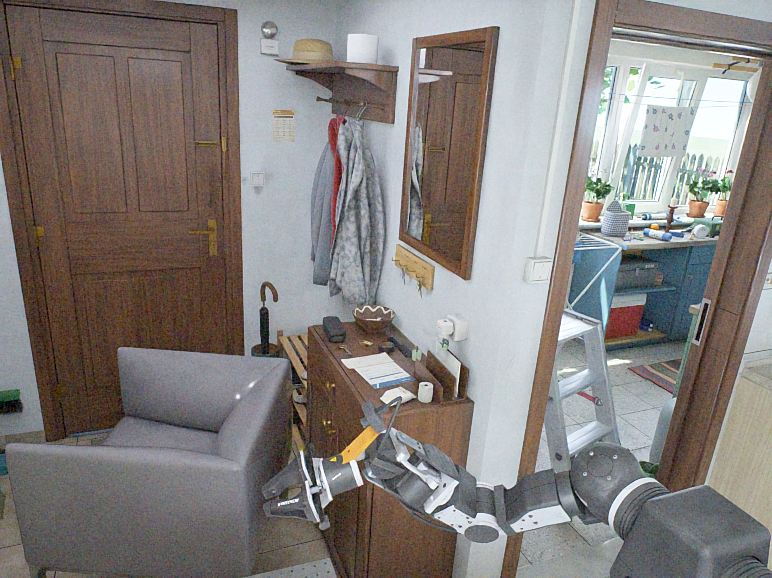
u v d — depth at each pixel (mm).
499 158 1507
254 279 2909
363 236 2214
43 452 1570
